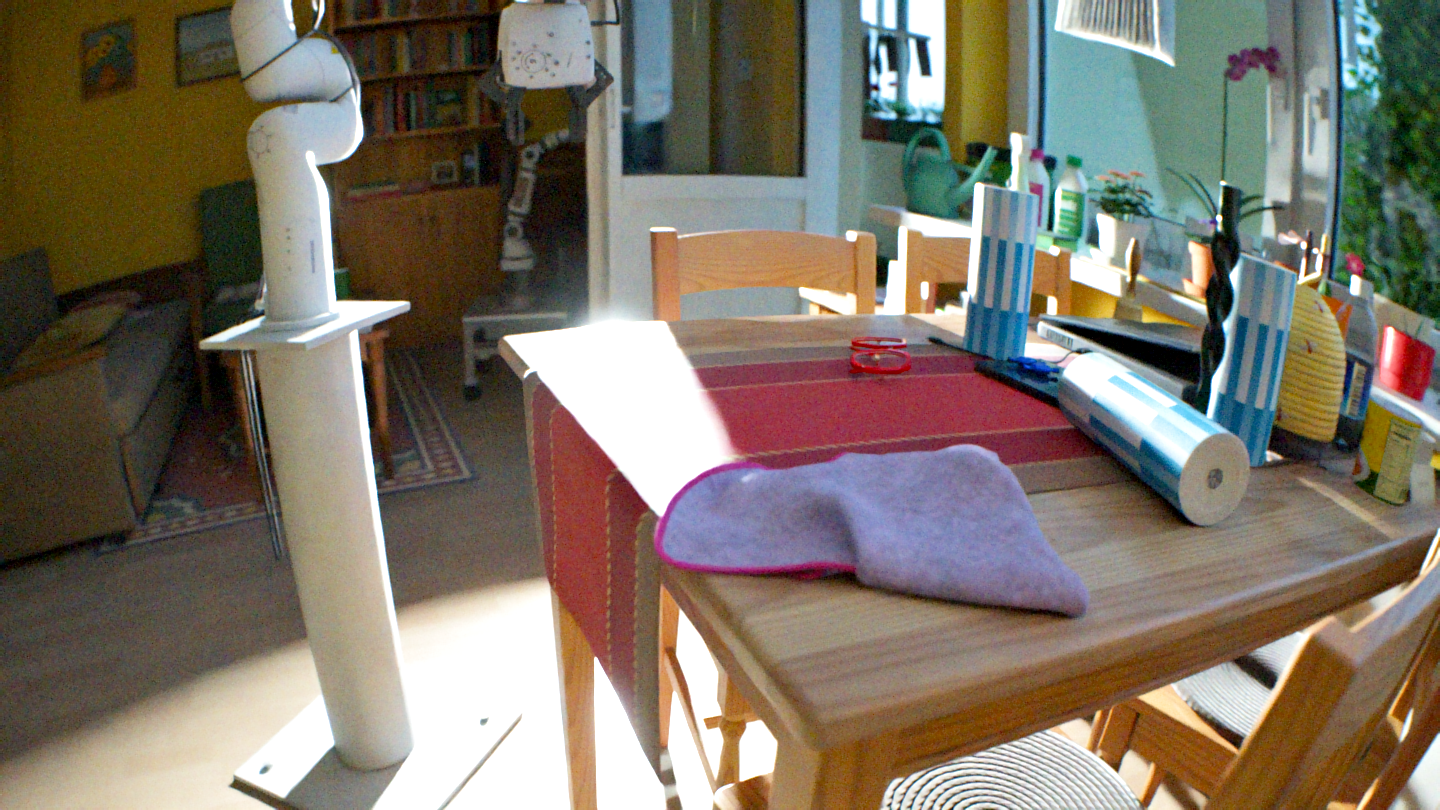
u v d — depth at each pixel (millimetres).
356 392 1156
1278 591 490
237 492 2503
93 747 1492
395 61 3257
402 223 3579
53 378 1909
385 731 1420
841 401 757
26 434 1946
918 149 3936
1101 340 967
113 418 2096
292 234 1001
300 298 1050
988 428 712
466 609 1912
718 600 473
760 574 492
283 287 1038
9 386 1865
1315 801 495
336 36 3056
